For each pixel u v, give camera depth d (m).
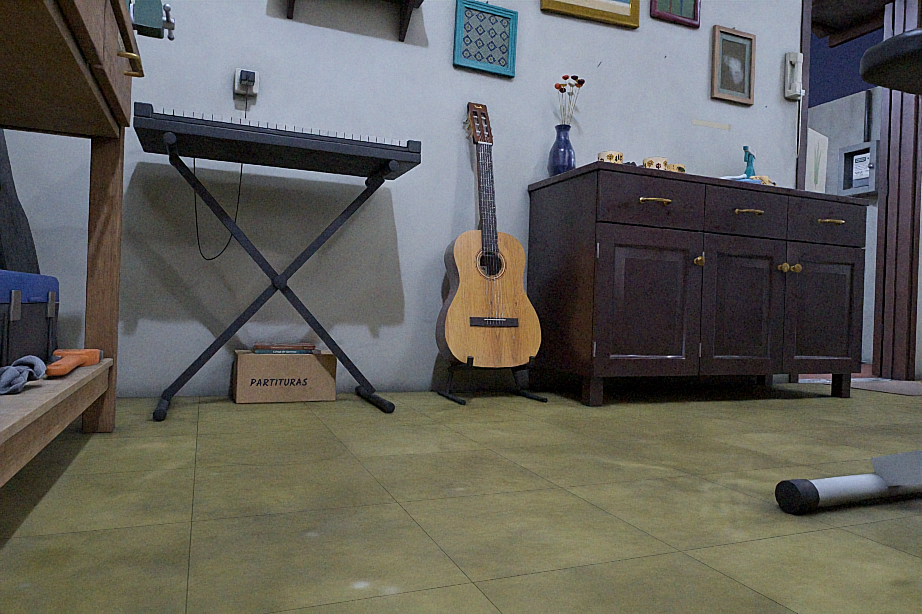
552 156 2.365
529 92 2.439
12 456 0.712
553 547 0.822
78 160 1.862
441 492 1.048
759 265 2.280
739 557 0.809
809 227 2.370
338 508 0.949
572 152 2.360
